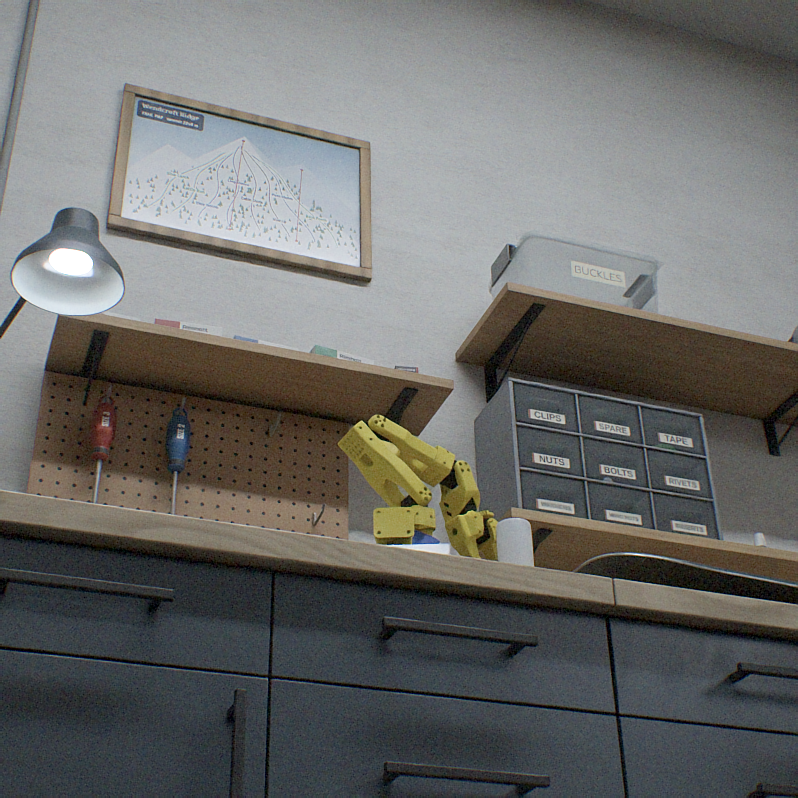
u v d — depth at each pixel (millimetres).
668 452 2346
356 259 2528
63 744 1331
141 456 2131
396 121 2777
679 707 1613
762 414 2680
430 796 1440
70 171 2407
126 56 2602
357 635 1509
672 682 1628
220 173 2519
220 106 2599
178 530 1470
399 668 1507
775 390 2604
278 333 2384
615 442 2312
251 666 1445
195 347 2121
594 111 3024
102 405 2102
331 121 2709
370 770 1432
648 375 2549
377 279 2533
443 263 2615
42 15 2579
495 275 2500
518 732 1518
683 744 1587
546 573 1615
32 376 2164
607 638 1639
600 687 1588
